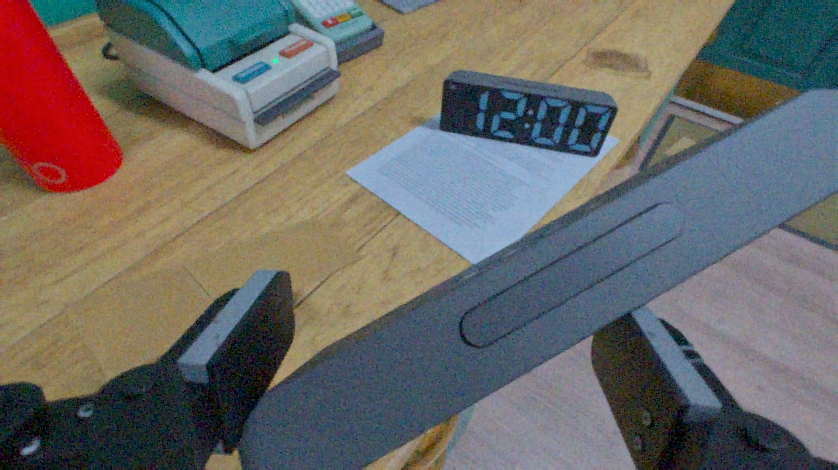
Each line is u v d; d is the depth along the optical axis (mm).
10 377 276
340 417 87
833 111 96
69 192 382
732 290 1240
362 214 378
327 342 299
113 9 392
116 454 56
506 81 409
